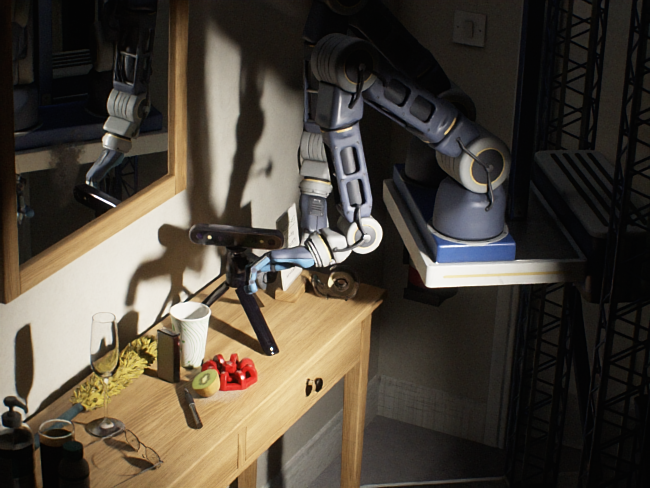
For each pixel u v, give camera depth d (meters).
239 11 3.519
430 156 3.503
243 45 3.568
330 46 3.050
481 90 4.268
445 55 4.279
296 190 3.968
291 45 3.778
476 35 4.210
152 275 3.423
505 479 4.100
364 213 3.142
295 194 3.968
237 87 3.585
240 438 3.175
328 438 4.446
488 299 4.472
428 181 3.525
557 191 3.532
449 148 3.205
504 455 4.568
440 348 4.594
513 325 4.447
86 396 3.081
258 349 3.362
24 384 3.067
